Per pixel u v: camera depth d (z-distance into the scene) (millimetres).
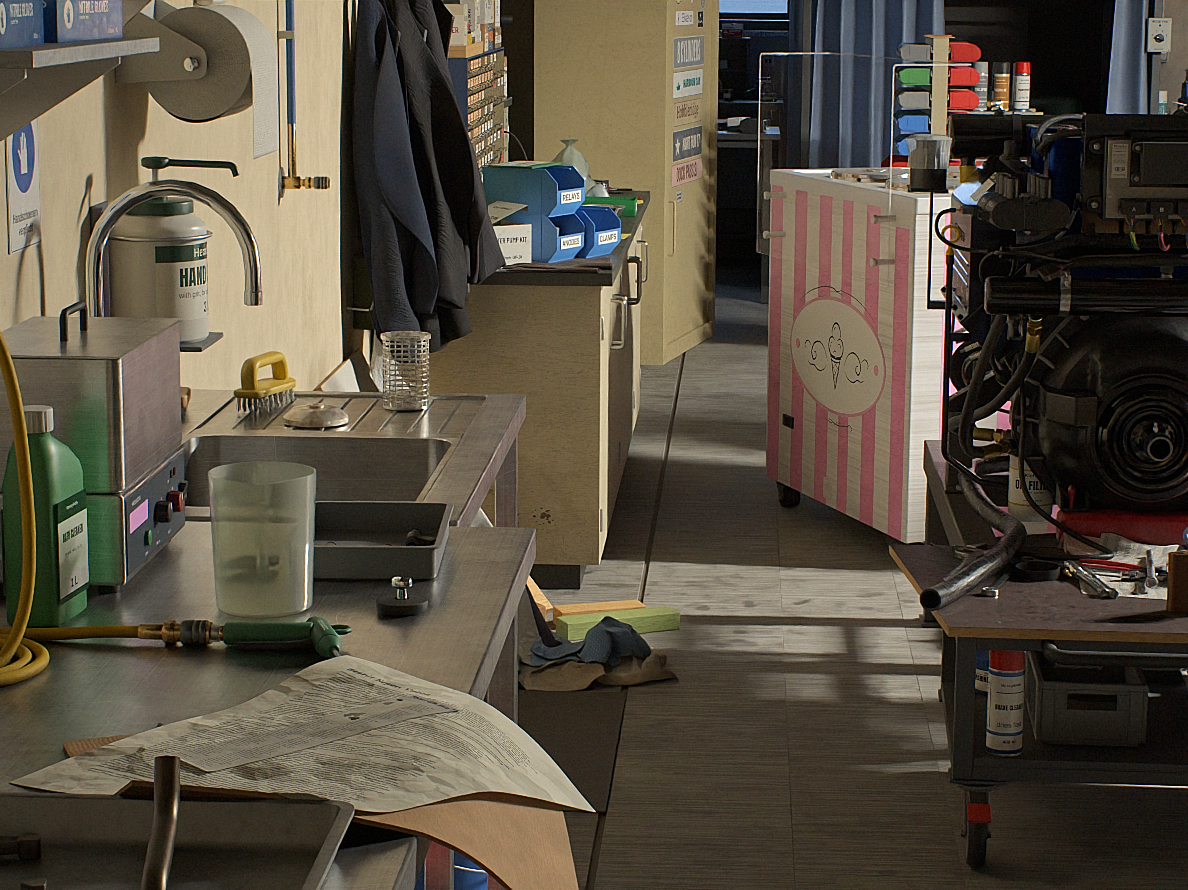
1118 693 4750
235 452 3879
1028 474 5431
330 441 3868
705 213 11323
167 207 3792
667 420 9335
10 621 2726
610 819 4944
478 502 3524
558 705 5691
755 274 13845
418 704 2421
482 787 2227
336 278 6105
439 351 6676
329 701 2443
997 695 4695
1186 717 4966
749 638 6293
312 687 2480
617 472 7646
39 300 3535
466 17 7451
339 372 6048
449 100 6325
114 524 2856
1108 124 5088
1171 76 14327
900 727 5558
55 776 2224
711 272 11427
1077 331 5275
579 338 6649
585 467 6708
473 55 7588
